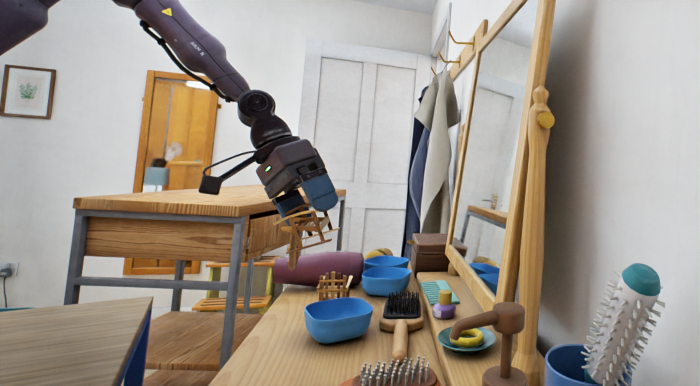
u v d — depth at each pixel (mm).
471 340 578
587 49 617
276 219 1483
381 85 2915
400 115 2946
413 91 2982
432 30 3151
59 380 499
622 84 517
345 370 552
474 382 501
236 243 1258
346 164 2820
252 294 2786
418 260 1026
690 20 407
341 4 3046
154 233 1264
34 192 2463
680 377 382
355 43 3064
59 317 680
